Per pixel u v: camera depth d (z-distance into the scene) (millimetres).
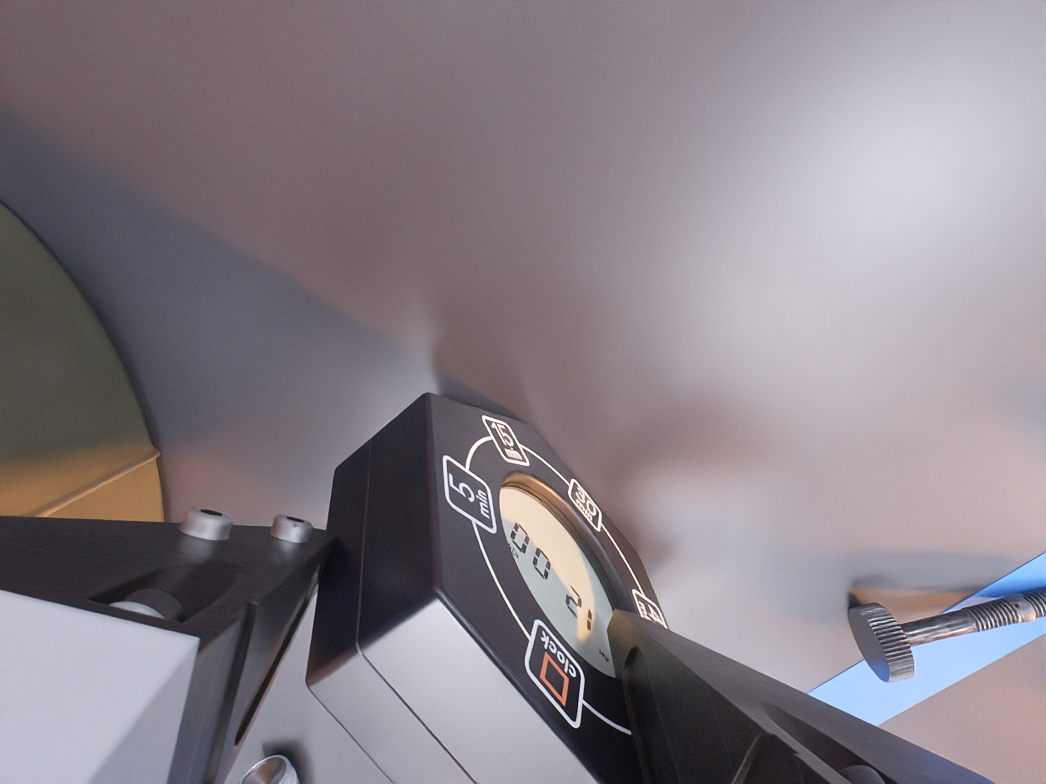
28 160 160
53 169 159
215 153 149
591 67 128
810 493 141
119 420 158
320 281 152
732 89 124
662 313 138
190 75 146
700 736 72
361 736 82
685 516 149
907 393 132
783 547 146
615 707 91
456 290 146
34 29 150
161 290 161
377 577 85
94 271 164
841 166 124
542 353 146
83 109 153
